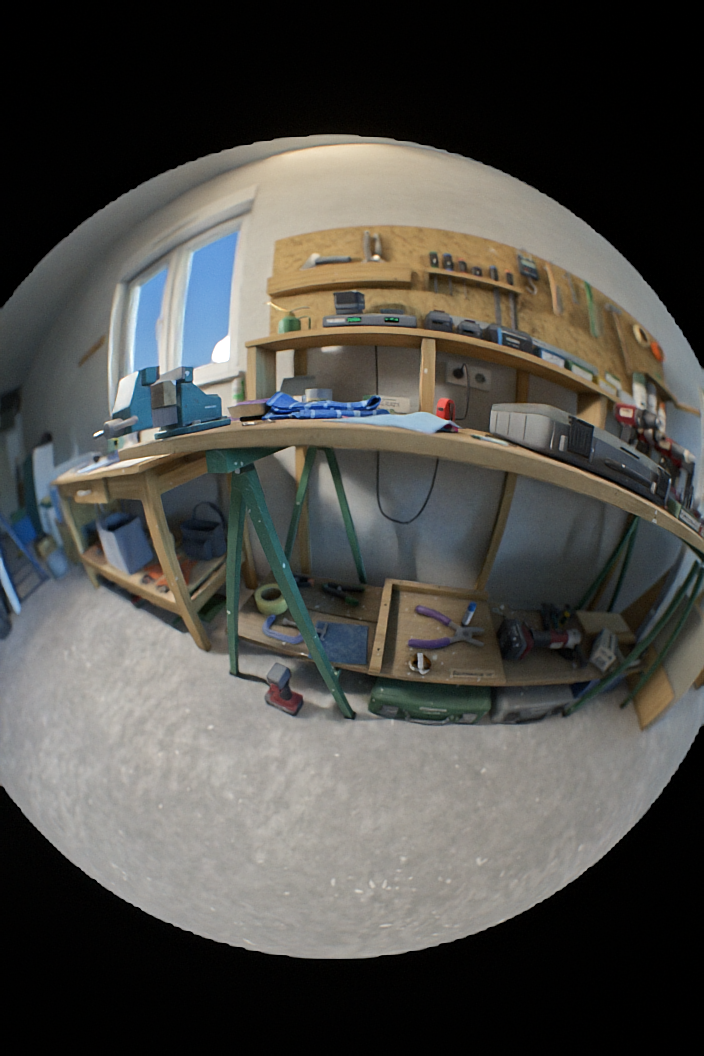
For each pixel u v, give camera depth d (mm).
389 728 711
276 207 351
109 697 645
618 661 475
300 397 703
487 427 744
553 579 919
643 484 182
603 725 435
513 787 412
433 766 564
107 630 954
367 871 264
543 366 425
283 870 260
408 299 551
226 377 847
